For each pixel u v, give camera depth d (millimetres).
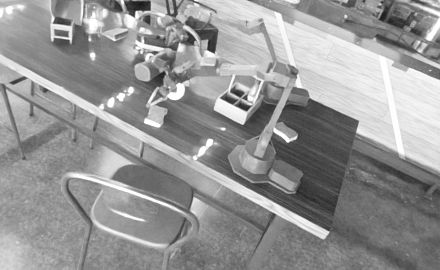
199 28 2791
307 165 1520
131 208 1188
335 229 2480
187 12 1632
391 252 2438
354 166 3103
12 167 2221
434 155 3004
